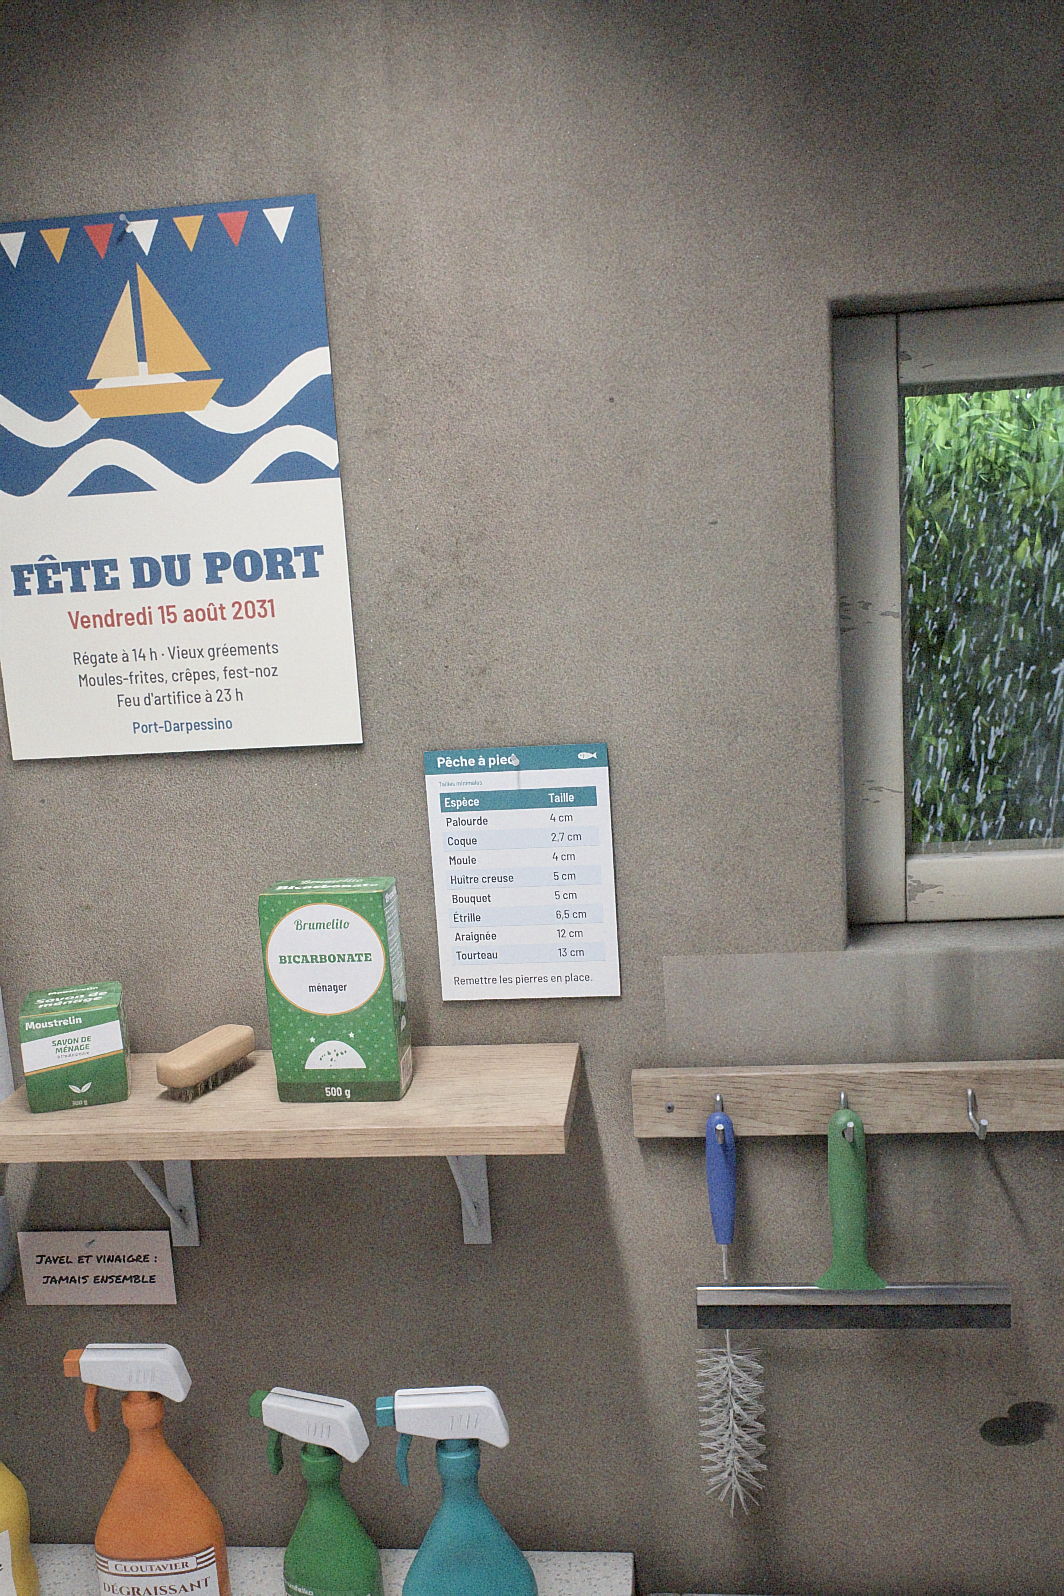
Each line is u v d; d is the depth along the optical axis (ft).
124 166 3.669
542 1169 4.071
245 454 3.759
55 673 3.923
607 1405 4.190
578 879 3.885
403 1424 3.548
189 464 3.779
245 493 3.778
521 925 3.925
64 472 3.818
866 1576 4.208
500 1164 4.081
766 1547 4.224
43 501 3.838
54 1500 4.446
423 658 3.830
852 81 3.457
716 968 3.908
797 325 3.574
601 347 3.632
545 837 3.873
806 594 3.696
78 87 3.644
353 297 3.672
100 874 4.040
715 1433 3.996
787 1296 3.872
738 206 3.536
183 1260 4.243
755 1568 4.241
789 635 3.720
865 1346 4.072
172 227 3.671
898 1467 4.132
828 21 3.437
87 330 3.742
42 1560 4.392
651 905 3.893
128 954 4.077
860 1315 3.870
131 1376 3.849
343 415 3.731
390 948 3.580
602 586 3.745
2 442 3.819
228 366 3.722
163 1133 3.549
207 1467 4.368
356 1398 4.271
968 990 3.848
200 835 3.988
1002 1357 4.035
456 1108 3.567
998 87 3.427
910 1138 3.942
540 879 3.896
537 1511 4.280
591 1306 4.136
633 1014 3.957
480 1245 4.135
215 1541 3.939
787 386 3.604
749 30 3.459
